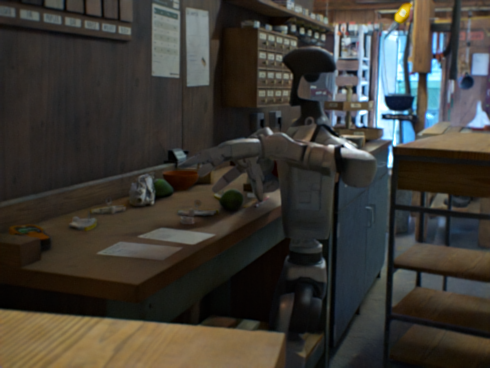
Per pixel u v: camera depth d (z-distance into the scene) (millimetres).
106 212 1700
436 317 2734
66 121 1789
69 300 1854
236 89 2793
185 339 605
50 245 1323
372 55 9083
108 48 1962
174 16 2353
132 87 2109
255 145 1348
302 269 1640
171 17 2331
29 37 1624
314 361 2473
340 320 2896
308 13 3682
